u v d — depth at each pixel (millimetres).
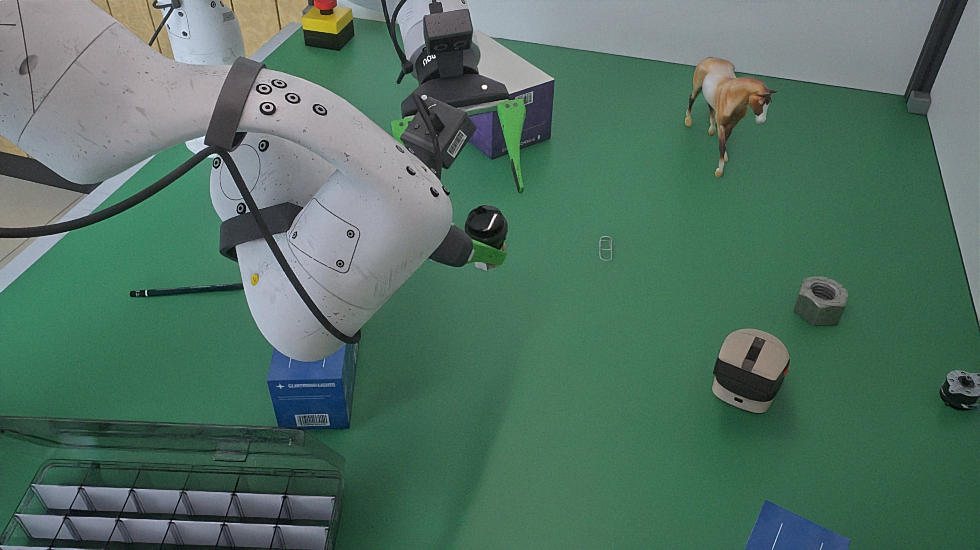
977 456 794
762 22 1347
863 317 942
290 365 765
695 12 1367
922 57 1289
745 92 1077
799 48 1357
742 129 1263
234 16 1094
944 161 1175
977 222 1003
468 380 855
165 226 1044
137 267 981
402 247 452
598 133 1244
